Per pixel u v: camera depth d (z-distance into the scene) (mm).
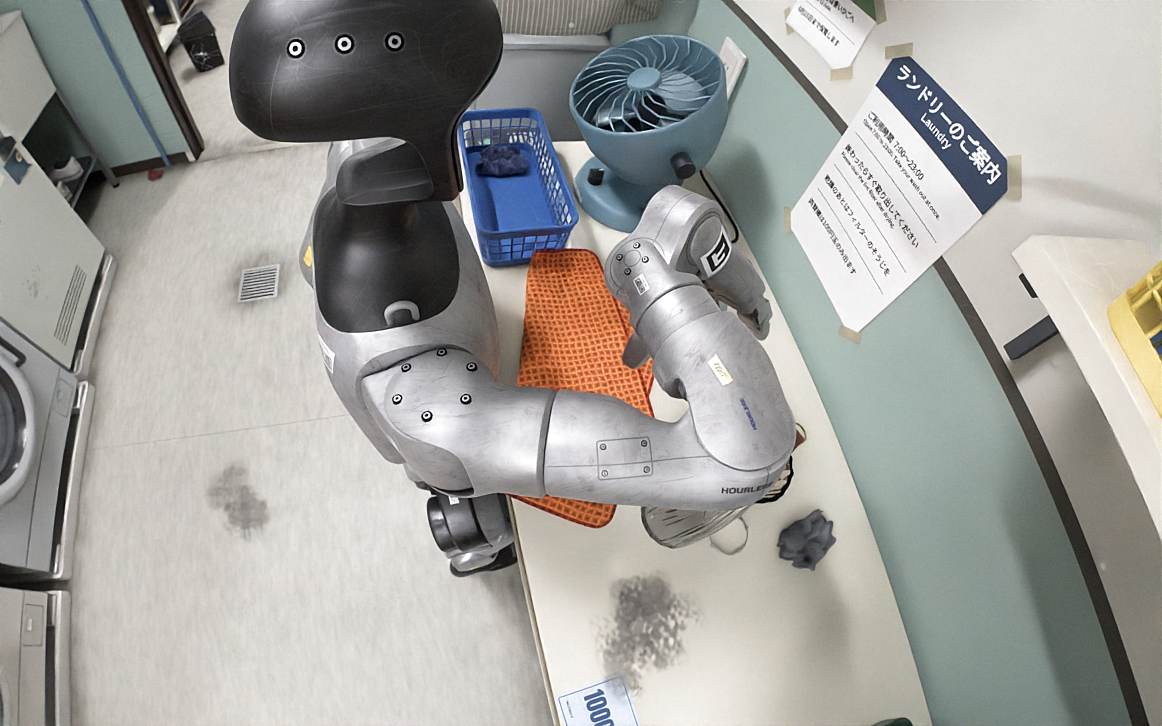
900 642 506
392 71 184
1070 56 266
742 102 732
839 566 545
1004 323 384
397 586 1218
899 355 524
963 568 445
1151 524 254
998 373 396
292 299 1567
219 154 1845
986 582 414
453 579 1252
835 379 640
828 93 552
